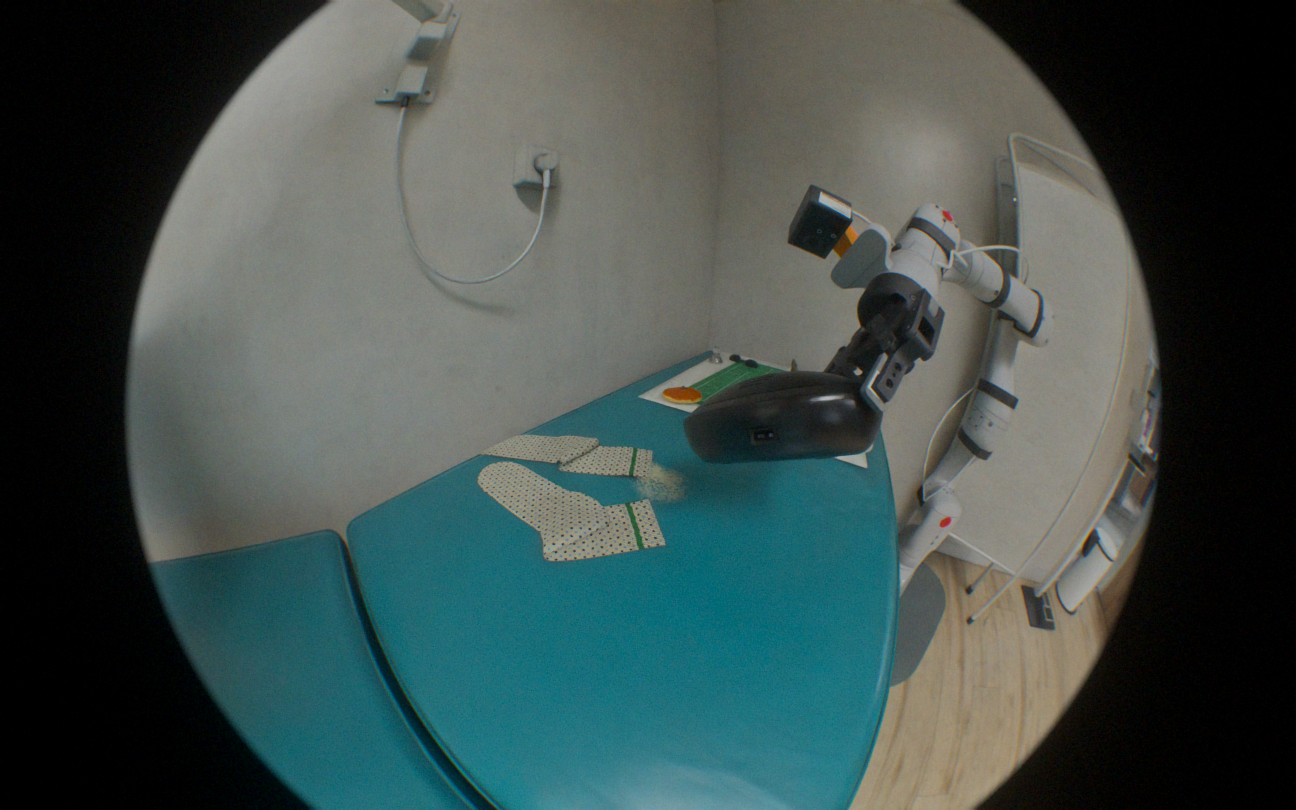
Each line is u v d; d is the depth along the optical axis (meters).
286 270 0.153
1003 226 0.314
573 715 0.138
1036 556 0.391
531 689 0.153
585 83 0.371
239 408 0.128
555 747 0.111
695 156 0.776
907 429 0.849
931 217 0.177
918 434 0.822
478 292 0.428
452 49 0.146
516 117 0.322
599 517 0.325
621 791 0.082
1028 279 0.256
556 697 0.151
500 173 0.362
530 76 0.283
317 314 0.217
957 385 0.670
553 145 0.409
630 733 0.128
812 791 0.058
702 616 0.226
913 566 0.405
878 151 0.536
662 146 0.639
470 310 0.427
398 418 0.369
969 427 0.316
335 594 0.159
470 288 0.413
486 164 0.334
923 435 0.809
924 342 0.126
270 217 0.096
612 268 0.671
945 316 0.634
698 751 0.112
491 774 0.076
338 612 0.143
